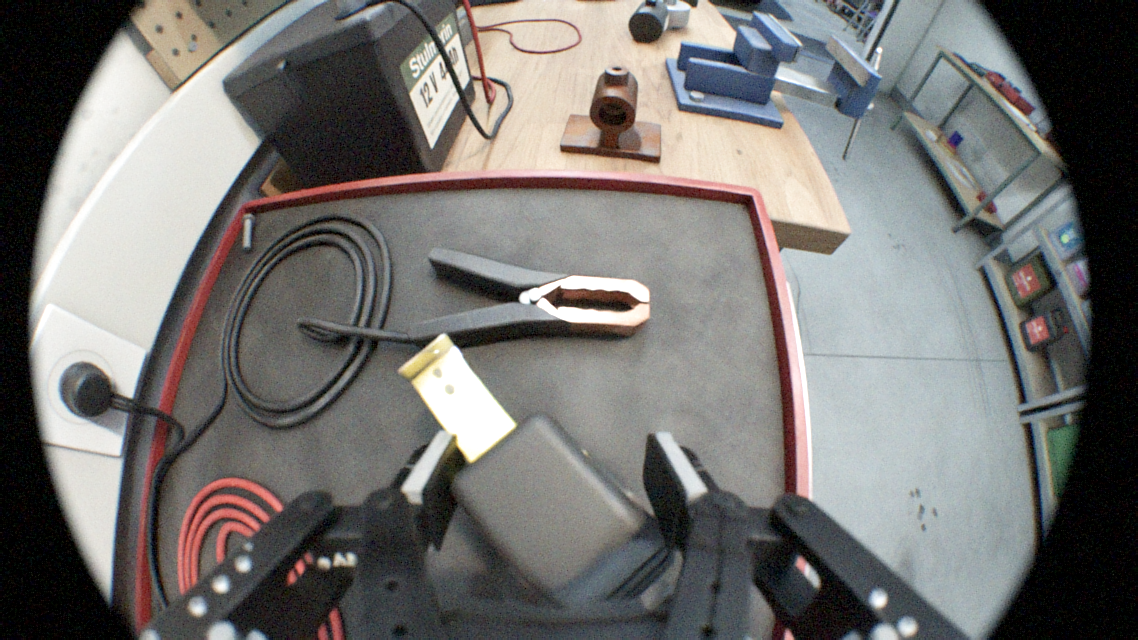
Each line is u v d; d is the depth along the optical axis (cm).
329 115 22.4
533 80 39.0
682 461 9.1
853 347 112.2
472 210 21.8
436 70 26.3
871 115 185.5
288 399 17.2
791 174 30.5
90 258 9.4
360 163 28.0
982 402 93.1
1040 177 77.4
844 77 28.4
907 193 148.3
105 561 7.8
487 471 9.3
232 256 22.6
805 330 116.6
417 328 16.6
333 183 30.3
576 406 16.5
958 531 72.7
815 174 30.6
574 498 9.0
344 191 22.9
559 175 21.3
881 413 100.2
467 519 14.5
